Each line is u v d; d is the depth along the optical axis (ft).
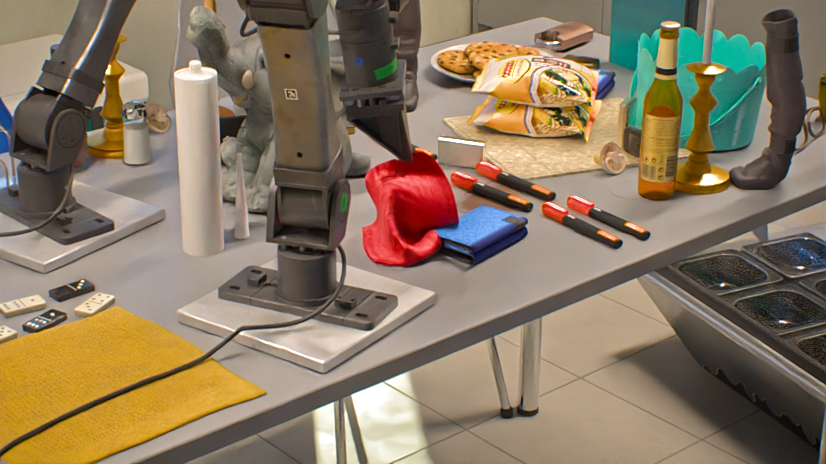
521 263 6.304
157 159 7.300
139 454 5.003
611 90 8.222
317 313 5.673
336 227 5.694
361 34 6.068
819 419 9.208
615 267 6.275
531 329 9.805
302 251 5.743
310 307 5.757
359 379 5.508
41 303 5.903
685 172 7.044
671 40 6.640
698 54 7.806
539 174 7.124
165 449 5.035
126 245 6.437
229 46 6.488
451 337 5.753
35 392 5.336
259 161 6.808
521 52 8.558
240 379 5.416
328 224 5.688
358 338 5.613
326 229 5.723
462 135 7.563
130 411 5.227
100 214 6.512
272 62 5.385
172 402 5.280
